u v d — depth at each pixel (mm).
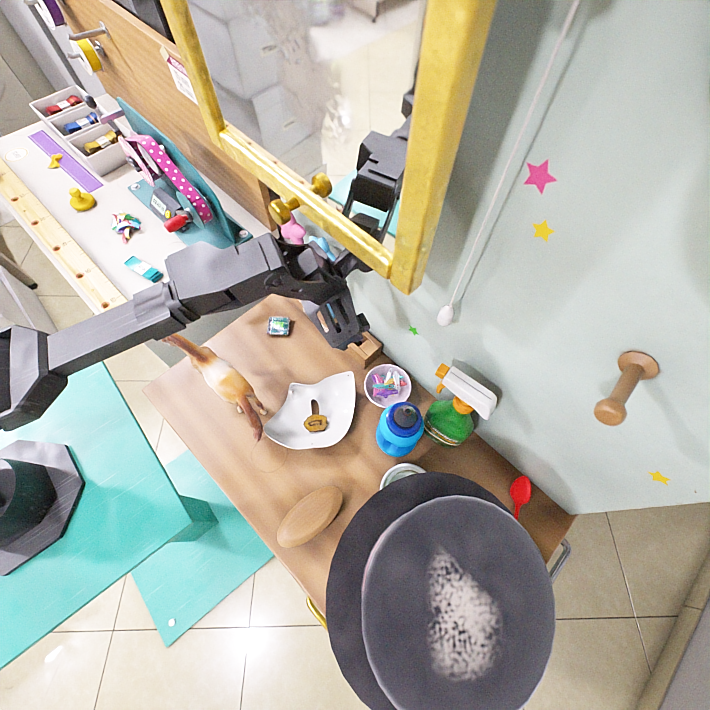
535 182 297
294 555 597
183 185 698
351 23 222
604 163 254
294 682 1174
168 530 606
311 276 402
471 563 364
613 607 1294
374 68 231
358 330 438
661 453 391
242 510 624
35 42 1364
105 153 857
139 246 794
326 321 458
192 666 1183
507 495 650
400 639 335
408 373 742
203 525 1250
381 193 304
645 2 192
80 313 1747
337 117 283
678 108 210
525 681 326
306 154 345
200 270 358
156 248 793
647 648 1245
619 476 468
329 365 750
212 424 688
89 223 818
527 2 227
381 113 250
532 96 259
